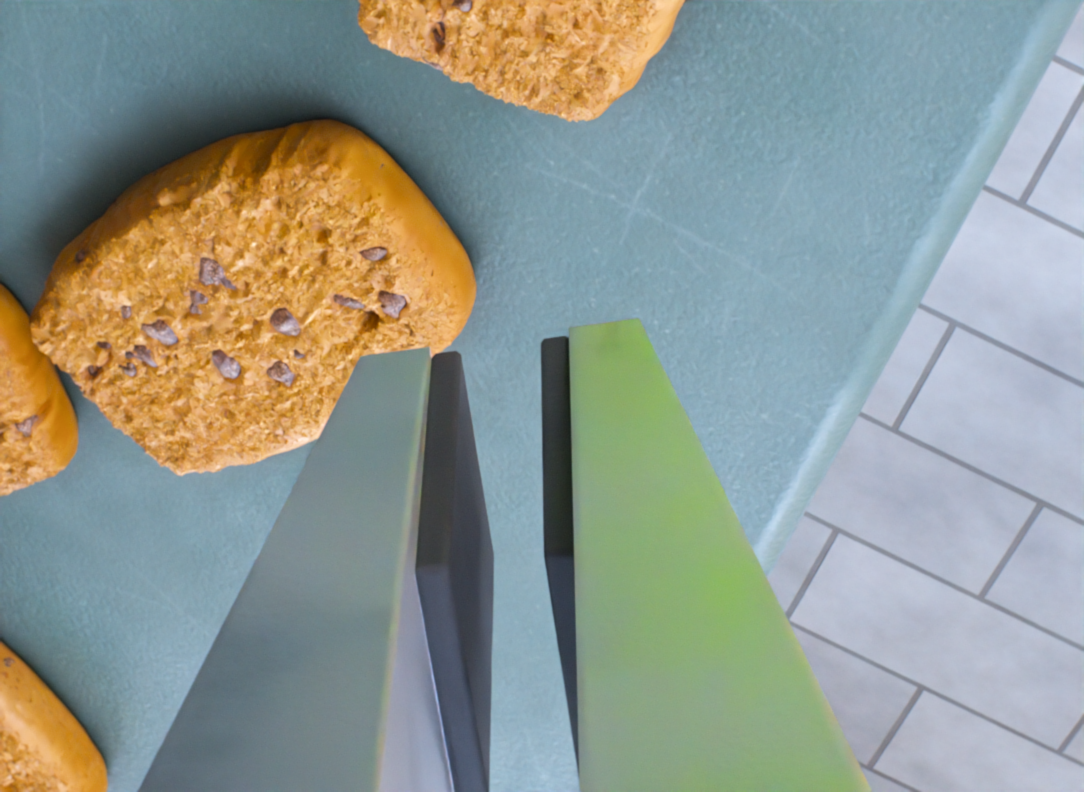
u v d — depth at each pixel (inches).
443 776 6.27
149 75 16.19
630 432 6.61
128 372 17.11
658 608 5.67
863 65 14.36
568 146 15.42
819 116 14.67
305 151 15.62
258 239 15.96
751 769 4.98
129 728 20.62
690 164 15.20
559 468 6.62
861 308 15.43
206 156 16.08
